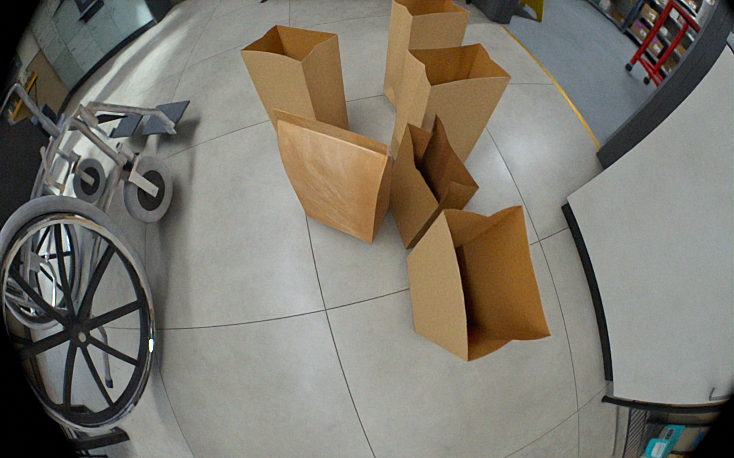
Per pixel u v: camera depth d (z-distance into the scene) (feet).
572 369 1.539
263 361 1.565
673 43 2.152
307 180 1.403
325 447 1.293
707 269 0.479
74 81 2.998
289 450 1.242
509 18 3.512
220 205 2.046
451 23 1.648
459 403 1.491
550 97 2.822
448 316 0.946
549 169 2.341
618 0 5.457
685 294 0.646
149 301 1.412
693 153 0.580
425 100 1.277
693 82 0.745
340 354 1.640
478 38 3.248
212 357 1.517
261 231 1.977
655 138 0.865
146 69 3.062
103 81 3.213
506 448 1.261
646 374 0.815
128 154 1.366
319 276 1.865
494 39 3.292
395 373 1.597
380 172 1.141
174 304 1.649
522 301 0.929
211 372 1.458
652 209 0.984
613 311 1.358
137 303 1.346
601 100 3.008
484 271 1.346
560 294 1.837
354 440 1.342
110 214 1.905
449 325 0.929
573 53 3.546
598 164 2.436
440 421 1.427
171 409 1.189
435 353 1.664
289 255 1.914
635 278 1.149
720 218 0.397
